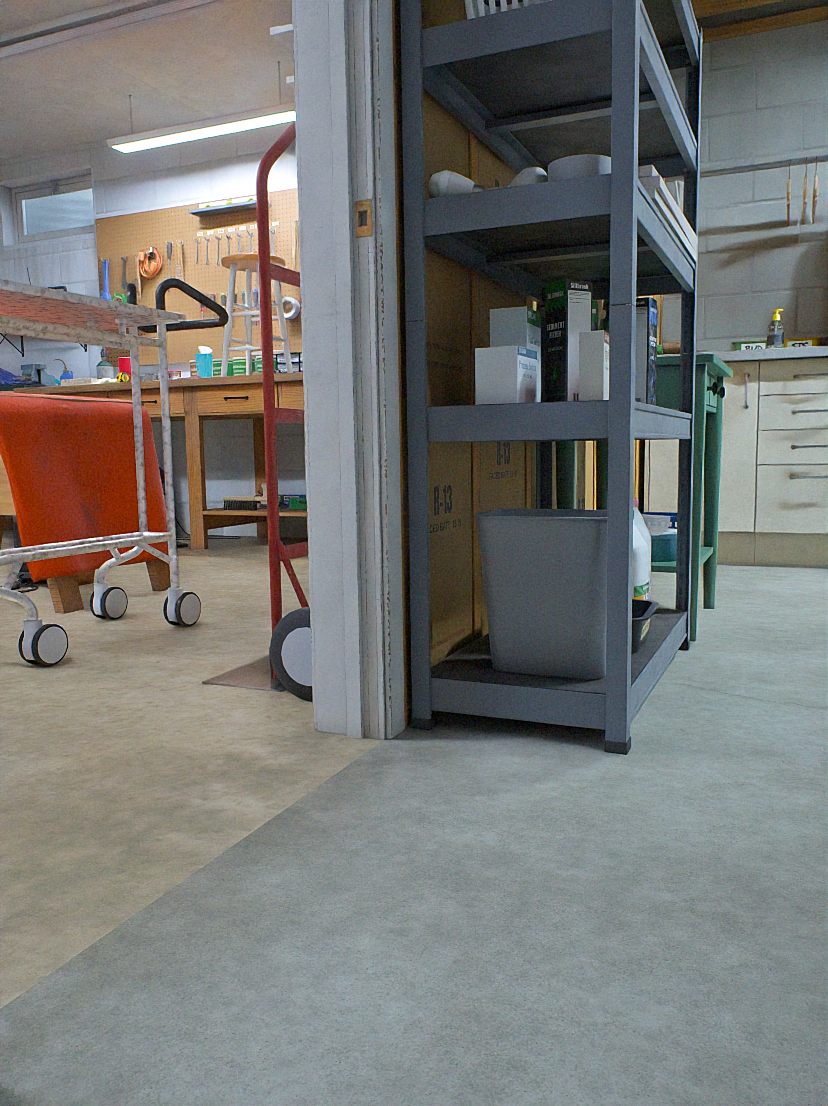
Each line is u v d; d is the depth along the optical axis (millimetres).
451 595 1877
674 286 2204
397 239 1573
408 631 1674
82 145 5626
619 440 1456
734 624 2580
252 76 4648
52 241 5814
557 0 1425
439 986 871
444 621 1847
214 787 1395
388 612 1583
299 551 2003
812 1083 731
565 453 2441
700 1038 789
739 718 1701
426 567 1624
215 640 2475
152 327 2907
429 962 912
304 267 1565
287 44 1813
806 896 1032
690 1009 829
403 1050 779
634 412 1476
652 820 1247
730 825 1226
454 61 1505
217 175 5250
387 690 1602
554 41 1542
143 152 5443
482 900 1035
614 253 1425
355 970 900
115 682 2041
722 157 4134
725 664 2117
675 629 2061
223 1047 787
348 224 1509
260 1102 720
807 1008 828
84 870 1125
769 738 1584
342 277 1525
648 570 2199
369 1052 777
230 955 930
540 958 916
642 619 1767
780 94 4007
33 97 4876
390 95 1518
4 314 2420
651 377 2075
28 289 2115
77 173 5727
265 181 1815
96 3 3866
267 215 1826
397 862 1133
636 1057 766
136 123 5286
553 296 1838
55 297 2188
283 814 1287
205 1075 752
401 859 1141
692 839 1185
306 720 1732
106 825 1259
